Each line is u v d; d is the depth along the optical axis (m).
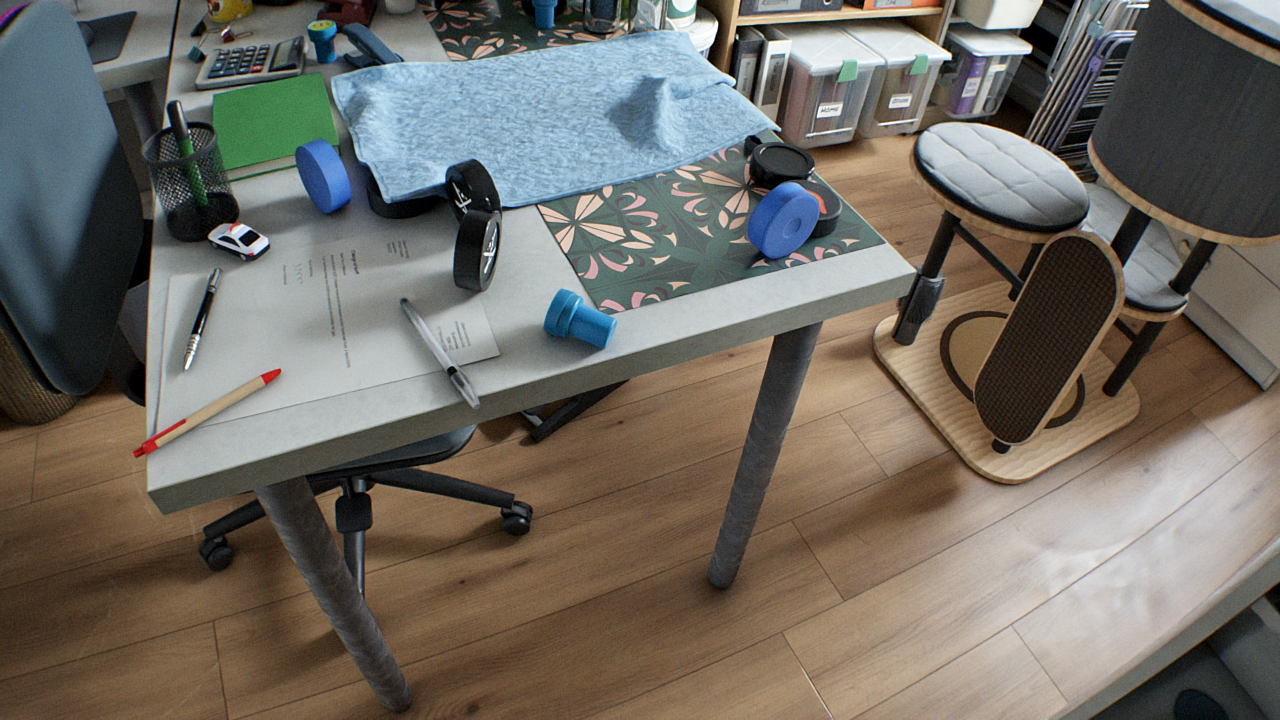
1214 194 0.994
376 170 0.779
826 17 2.022
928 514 1.448
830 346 1.755
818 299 0.739
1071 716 0.720
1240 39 0.853
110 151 0.891
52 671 1.045
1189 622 0.606
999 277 2.006
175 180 0.734
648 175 0.859
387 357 0.638
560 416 1.505
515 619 1.233
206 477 0.539
